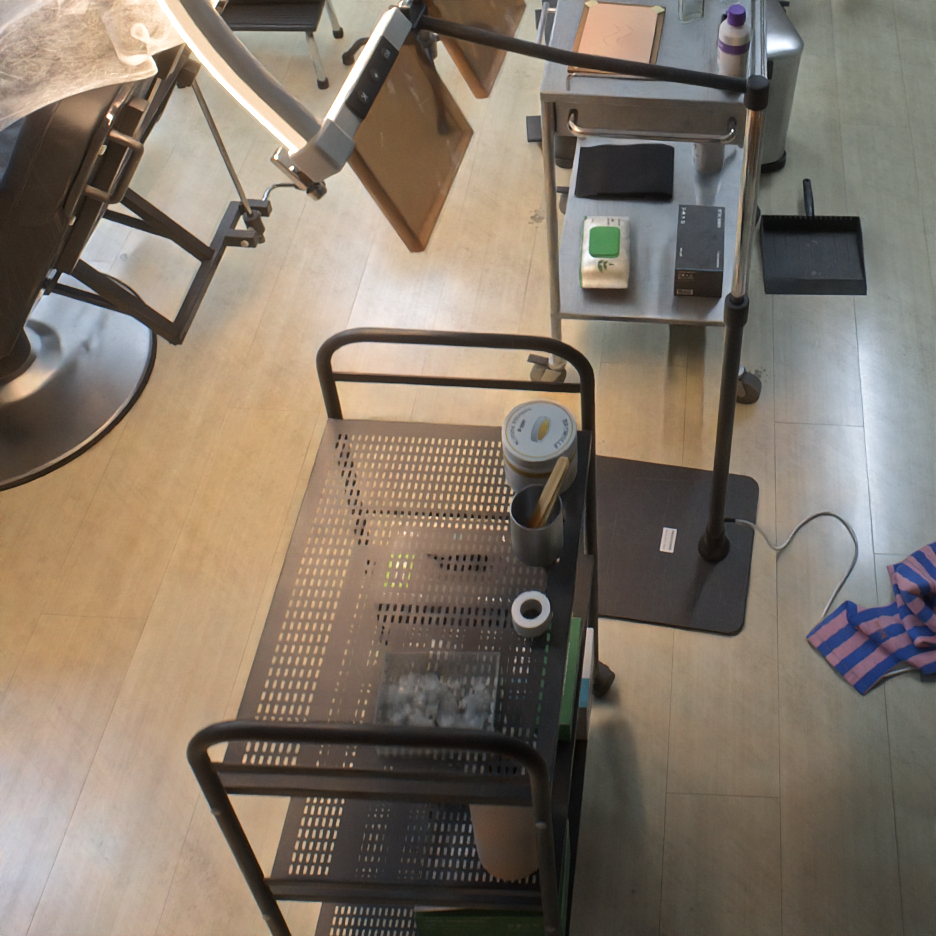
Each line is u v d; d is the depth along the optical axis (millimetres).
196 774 1323
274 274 2989
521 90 3549
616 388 2794
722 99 2251
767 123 3230
